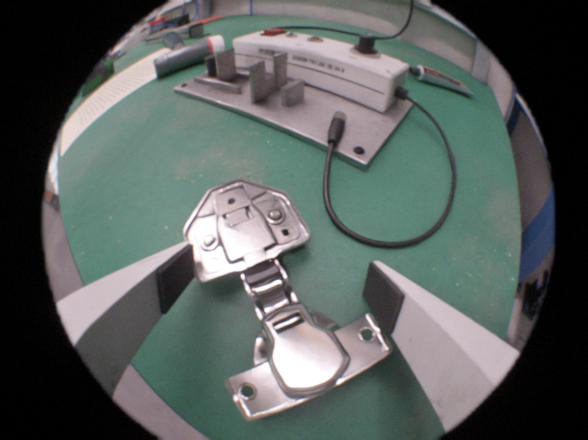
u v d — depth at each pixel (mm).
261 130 174
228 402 79
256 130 174
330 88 197
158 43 445
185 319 99
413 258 120
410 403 78
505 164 179
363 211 136
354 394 83
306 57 184
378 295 89
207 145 164
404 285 78
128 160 157
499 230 132
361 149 153
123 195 137
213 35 391
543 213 154
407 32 429
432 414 72
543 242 150
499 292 107
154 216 129
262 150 161
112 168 153
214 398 80
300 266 116
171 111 195
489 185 157
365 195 142
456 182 155
